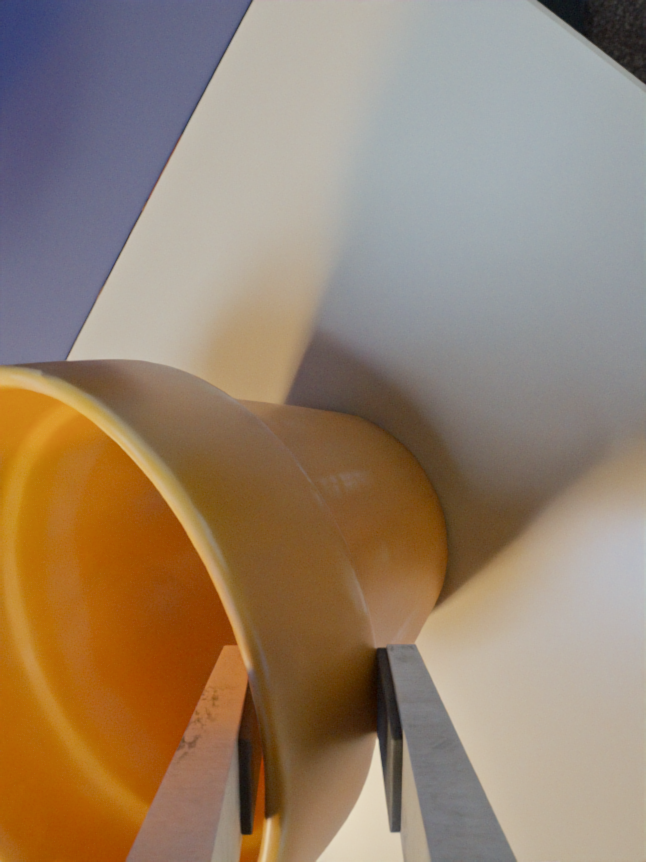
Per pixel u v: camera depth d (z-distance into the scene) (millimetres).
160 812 98
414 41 222
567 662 223
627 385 201
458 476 235
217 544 122
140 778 209
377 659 148
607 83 193
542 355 214
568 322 208
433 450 239
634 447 203
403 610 188
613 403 204
